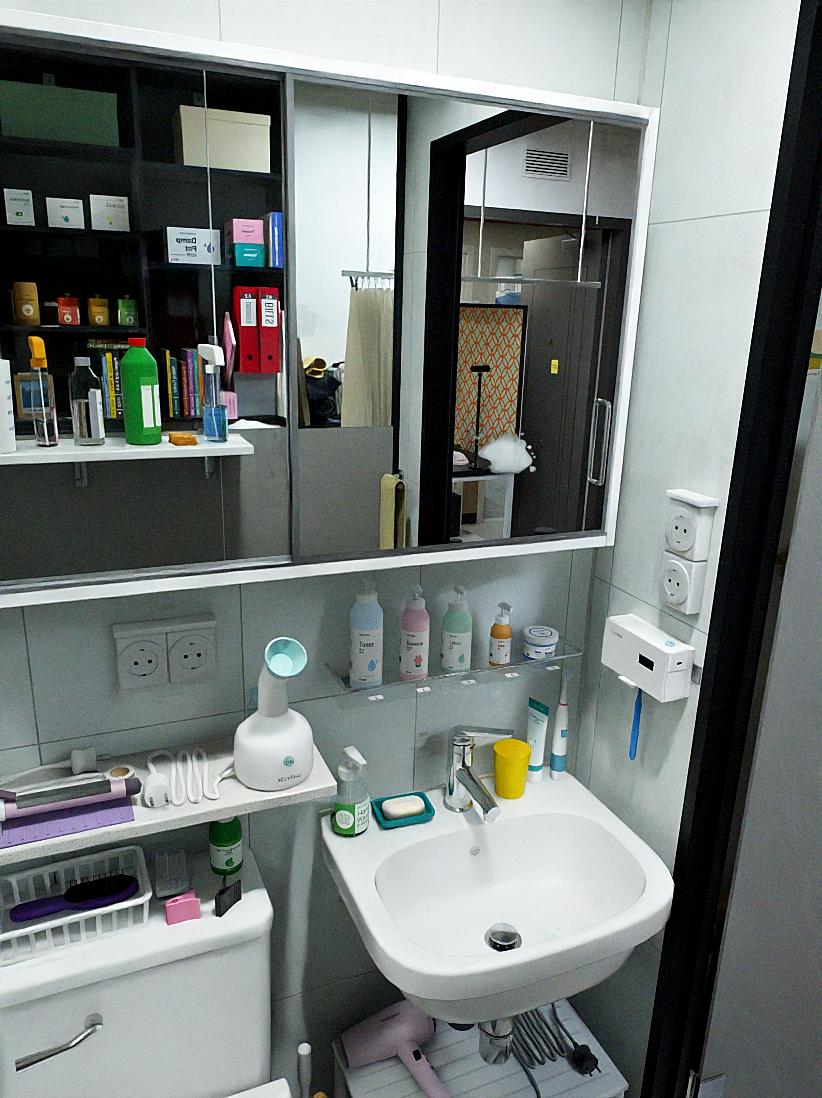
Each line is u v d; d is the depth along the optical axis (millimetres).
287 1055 1526
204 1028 1190
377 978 1561
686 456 1237
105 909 1104
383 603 1333
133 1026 1140
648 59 1236
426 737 1445
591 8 1189
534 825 1425
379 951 1120
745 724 1277
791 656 1240
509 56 1162
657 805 1377
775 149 1037
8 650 1120
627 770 1447
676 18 1175
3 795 1026
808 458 1140
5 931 1128
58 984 1069
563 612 1488
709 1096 1491
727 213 1120
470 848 1387
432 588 1362
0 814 1023
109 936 1126
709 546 1205
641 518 1348
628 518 1380
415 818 1364
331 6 1053
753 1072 1523
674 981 1394
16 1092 1097
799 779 1328
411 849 1331
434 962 1087
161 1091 1193
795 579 1197
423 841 1341
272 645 1097
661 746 1353
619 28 1215
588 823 1414
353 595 1307
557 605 1478
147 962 1113
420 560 1131
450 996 1080
